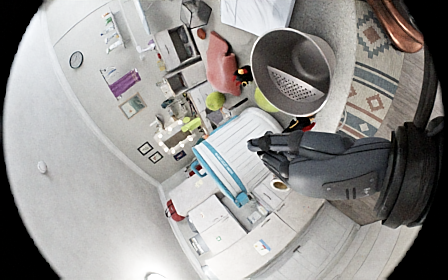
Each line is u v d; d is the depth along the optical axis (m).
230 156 0.346
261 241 1.152
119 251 0.547
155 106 2.057
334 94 0.187
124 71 1.456
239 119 0.437
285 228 1.183
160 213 1.959
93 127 1.406
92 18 0.624
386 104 0.369
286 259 1.085
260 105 0.290
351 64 0.121
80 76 0.962
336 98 0.187
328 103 0.210
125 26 1.091
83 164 0.871
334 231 1.076
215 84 0.517
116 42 1.049
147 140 2.223
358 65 0.473
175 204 1.856
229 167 0.332
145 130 2.119
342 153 0.052
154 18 1.292
